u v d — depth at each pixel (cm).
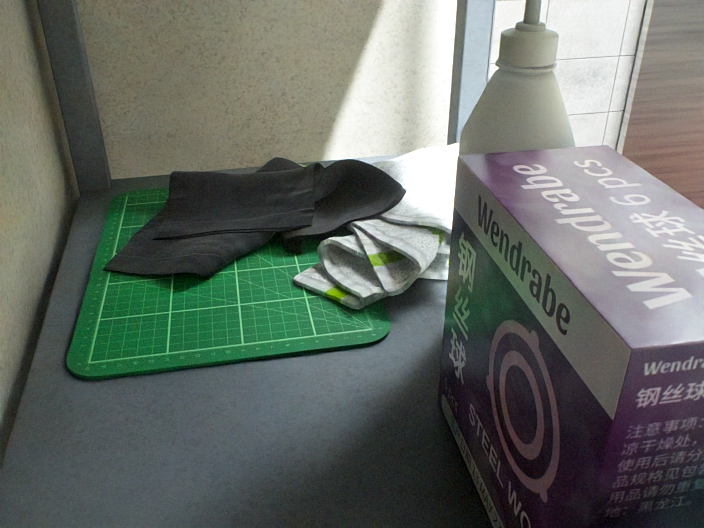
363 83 81.2
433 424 39.1
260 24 75.2
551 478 25.3
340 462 36.6
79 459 36.8
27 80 57.1
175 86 76.3
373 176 61.8
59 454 37.2
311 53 78.1
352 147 85.0
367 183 62.5
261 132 81.3
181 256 54.1
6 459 36.9
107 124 76.6
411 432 38.6
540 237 25.2
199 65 75.8
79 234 60.3
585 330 21.7
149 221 61.4
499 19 217.3
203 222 59.5
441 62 82.2
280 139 82.3
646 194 28.6
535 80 35.2
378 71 81.0
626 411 20.4
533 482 27.1
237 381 42.5
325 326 47.2
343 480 35.5
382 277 49.7
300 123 81.9
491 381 30.9
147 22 72.4
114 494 34.7
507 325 28.3
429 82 83.1
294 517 33.4
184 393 41.6
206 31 74.2
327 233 58.1
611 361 20.3
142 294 50.9
